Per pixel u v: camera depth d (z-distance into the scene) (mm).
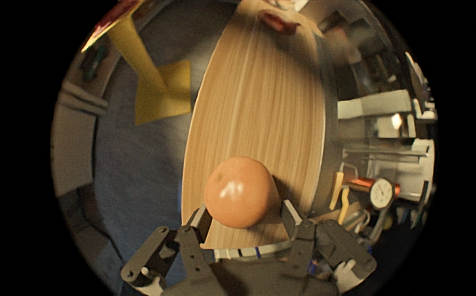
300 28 176
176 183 814
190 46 775
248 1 135
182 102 795
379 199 116
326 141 181
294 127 166
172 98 769
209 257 528
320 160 180
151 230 729
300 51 171
